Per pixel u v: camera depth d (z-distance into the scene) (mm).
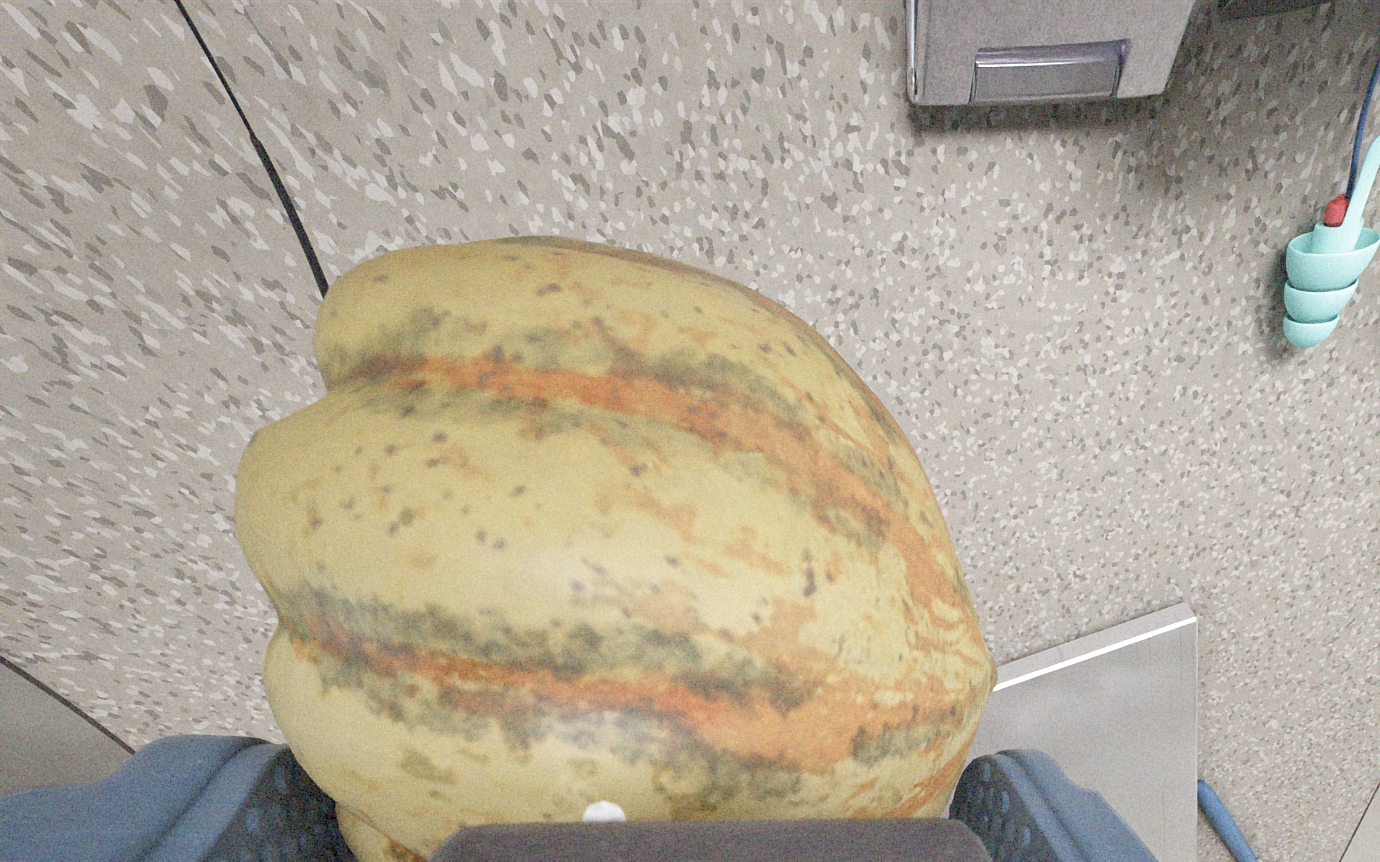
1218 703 500
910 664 102
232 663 367
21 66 270
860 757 100
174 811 84
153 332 297
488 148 274
